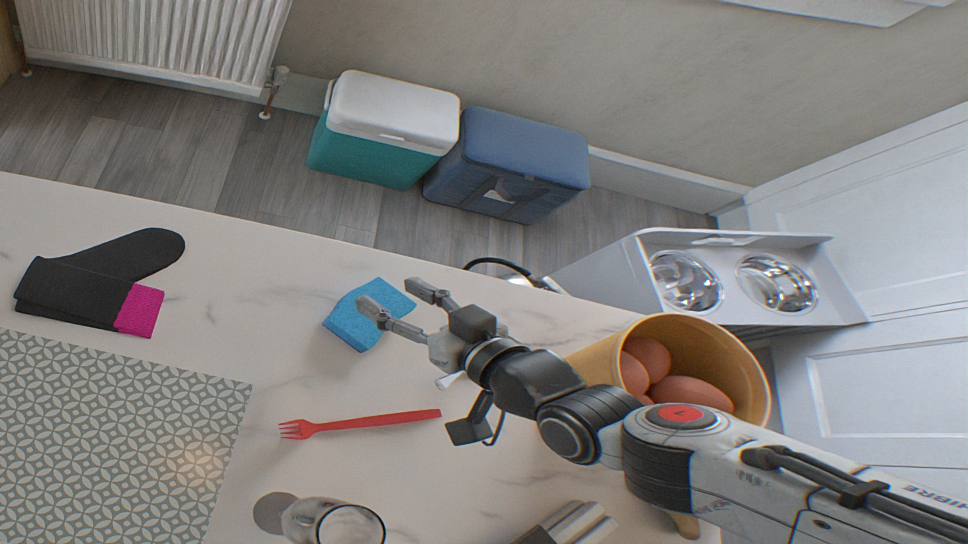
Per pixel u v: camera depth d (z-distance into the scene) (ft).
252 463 2.049
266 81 5.896
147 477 1.998
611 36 4.378
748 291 4.678
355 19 5.009
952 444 3.612
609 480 2.035
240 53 5.367
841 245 4.642
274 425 2.109
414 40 5.064
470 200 5.748
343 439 2.092
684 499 0.784
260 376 2.186
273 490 2.010
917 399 3.861
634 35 4.306
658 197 6.122
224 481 2.020
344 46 5.389
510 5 4.378
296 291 2.336
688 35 4.173
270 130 6.383
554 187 5.163
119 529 1.920
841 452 4.146
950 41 3.762
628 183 6.050
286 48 5.625
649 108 4.996
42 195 2.491
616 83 4.833
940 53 3.856
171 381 2.146
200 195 5.980
